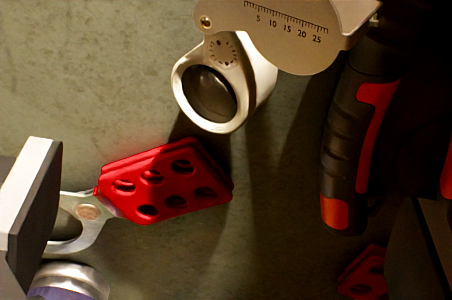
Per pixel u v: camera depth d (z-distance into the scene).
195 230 0.358
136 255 0.379
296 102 0.289
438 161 0.305
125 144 0.318
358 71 0.251
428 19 0.232
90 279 0.385
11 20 0.275
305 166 0.316
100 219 0.348
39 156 0.151
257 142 0.308
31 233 0.142
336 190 0.291
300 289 0.385
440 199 0.294
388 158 0.307
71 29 0.275
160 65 0.283
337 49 0.213
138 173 0.316
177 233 0.361
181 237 0.363
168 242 0.367
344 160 0.278
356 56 0.249
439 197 0.295
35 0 0.267
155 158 0.311
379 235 0.345
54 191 0.161
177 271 0.385
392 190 0.321
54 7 0.268
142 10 0.265
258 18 0.223
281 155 0.312
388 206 0.329
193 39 0.272
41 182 0.144
